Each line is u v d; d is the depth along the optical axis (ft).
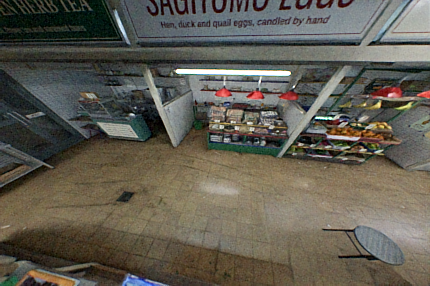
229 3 3.648
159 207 6.088
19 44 5.529
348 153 8.979
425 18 3.314
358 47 4.013
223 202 6.309
